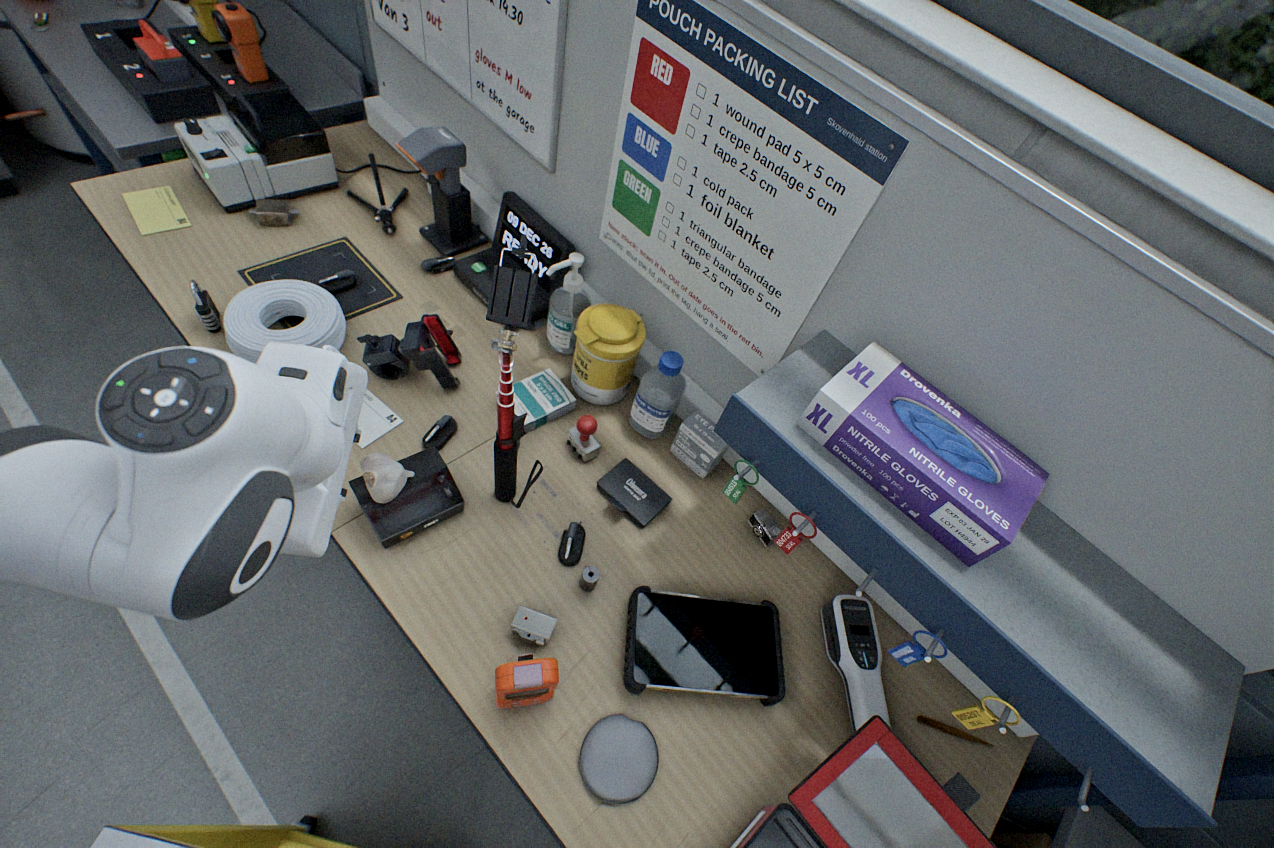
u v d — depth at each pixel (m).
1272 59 3.080
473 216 1.219
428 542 0.835
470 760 1.421
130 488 0.341
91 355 1.794
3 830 1.180
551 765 0.714
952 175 0.580
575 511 0.912
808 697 0.829
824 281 0.741
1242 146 0.525
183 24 1.411
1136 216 0.525
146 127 1.184
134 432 0.331
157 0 1.360
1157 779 0.524
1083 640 0.594
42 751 1.260
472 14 0.948
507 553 0.851
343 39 1.383
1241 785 0.666
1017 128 0.554
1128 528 0.634
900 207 0.631
